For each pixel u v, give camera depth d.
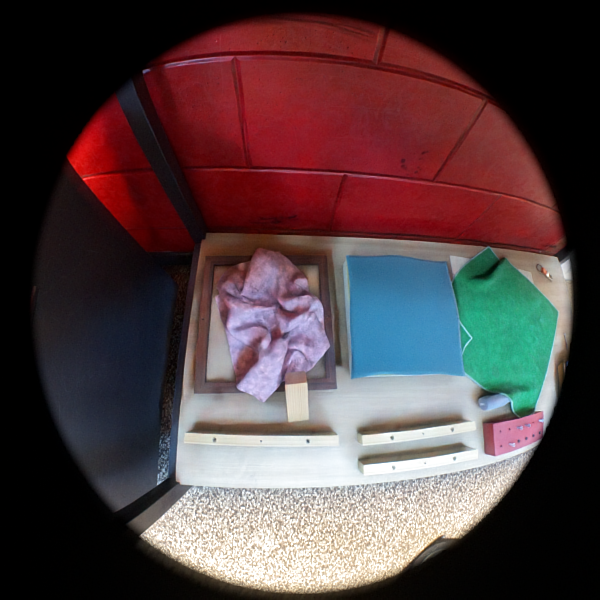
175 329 0.767
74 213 0.307
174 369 0.729
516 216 0.582
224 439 0.434
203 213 0.600
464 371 0.502
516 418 0.484
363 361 0.495
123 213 0.579
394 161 0.456
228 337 0.514
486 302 0.602
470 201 0.547
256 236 0.618
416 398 0.518
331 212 0.603
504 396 0.503
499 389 0.524
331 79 0.320
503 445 0.459
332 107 0.361
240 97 0.343
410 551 0.600
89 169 0.435
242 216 0.615
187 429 0.469
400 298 0.546
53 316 0.277
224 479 0.445
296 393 0.442
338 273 0.601
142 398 0.506
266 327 0.528
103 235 0.379
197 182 0.503
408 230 0.670
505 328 0.583
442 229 0.660
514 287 0.624
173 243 0.722
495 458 0.482
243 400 0.495
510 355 0.560
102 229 0.375
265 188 0.527
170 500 0.388
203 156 0.442
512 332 0.580
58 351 0.284
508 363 0.553
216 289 0.554
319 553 0.594
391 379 0.528
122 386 0.436
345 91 0.336
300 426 0.487
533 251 0.741
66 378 0.296
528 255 0.670
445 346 0.517
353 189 0.531
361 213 0.606
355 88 0.331
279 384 0.473
